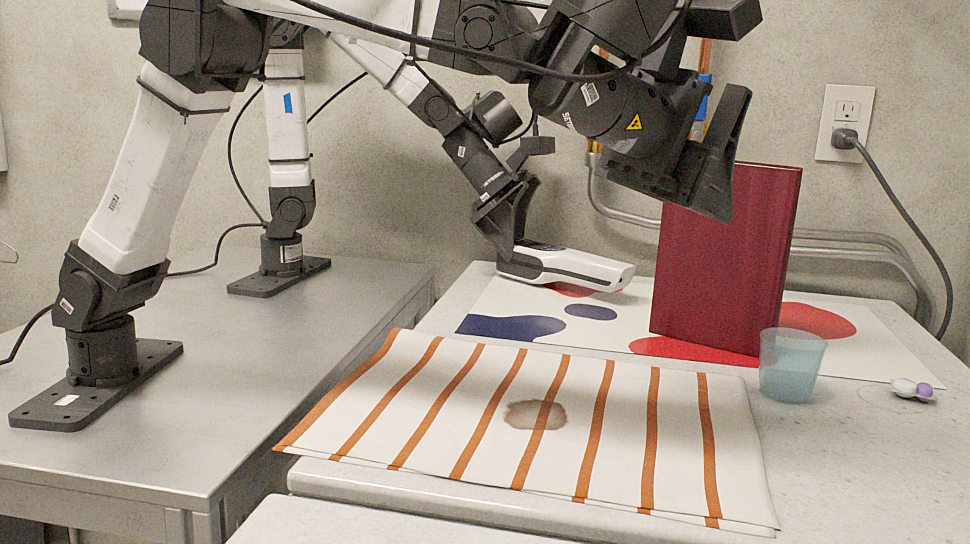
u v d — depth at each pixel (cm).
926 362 85.3
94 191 136.2
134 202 63.6
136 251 65.0
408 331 83.5
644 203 116.7
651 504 53.9
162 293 101.2
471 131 108.6
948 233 108.9
